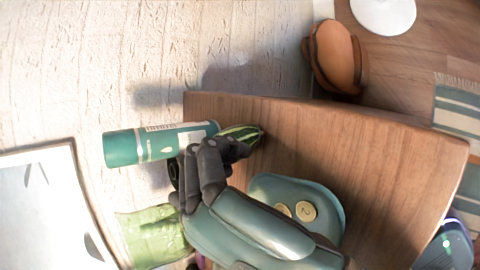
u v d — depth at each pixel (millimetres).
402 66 575
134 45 280
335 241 126
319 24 516
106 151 163
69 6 159
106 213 301
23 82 135
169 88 354
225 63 431
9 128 122
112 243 313
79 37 200
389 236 103
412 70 539
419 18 427
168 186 403
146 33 288
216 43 399
